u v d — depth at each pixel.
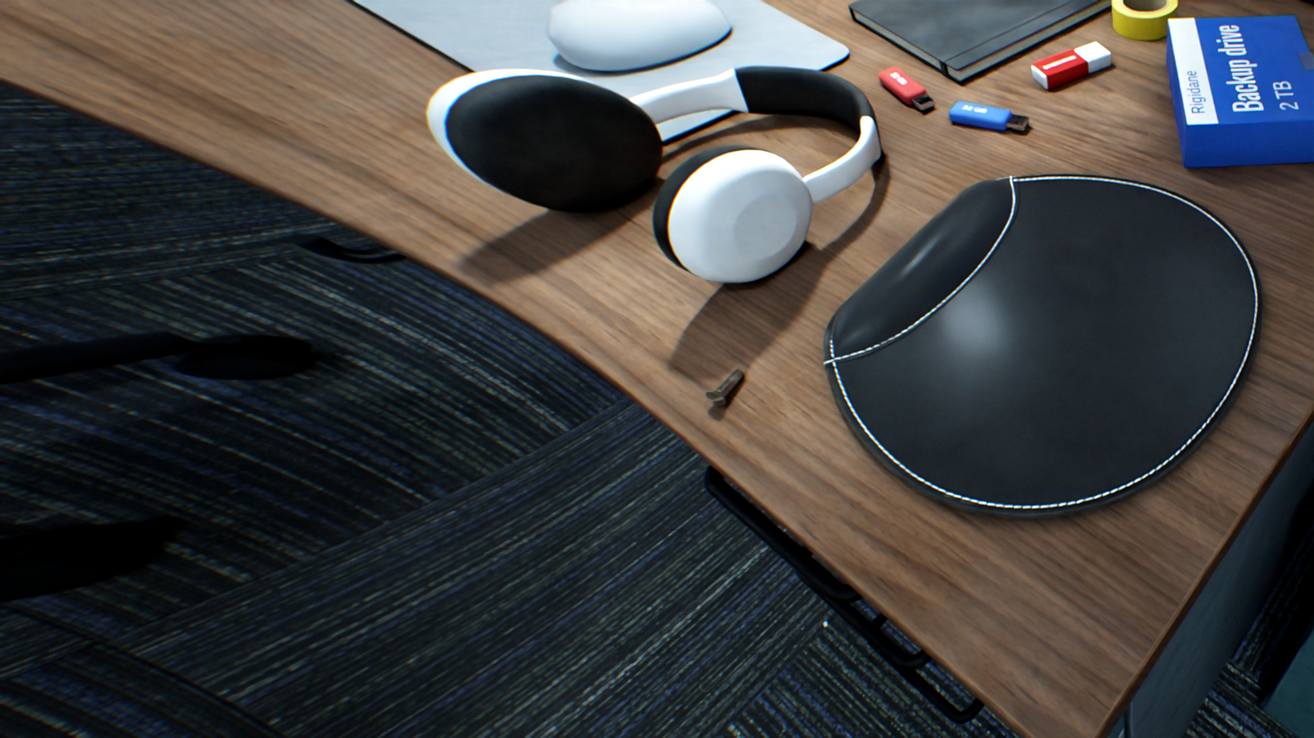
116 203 1.501
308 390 1.269
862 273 0.415
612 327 0.388
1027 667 0.278
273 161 0.457
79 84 0.480
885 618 0.670
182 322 1.350
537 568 1.067
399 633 1.032
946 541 0.310
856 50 0.575
